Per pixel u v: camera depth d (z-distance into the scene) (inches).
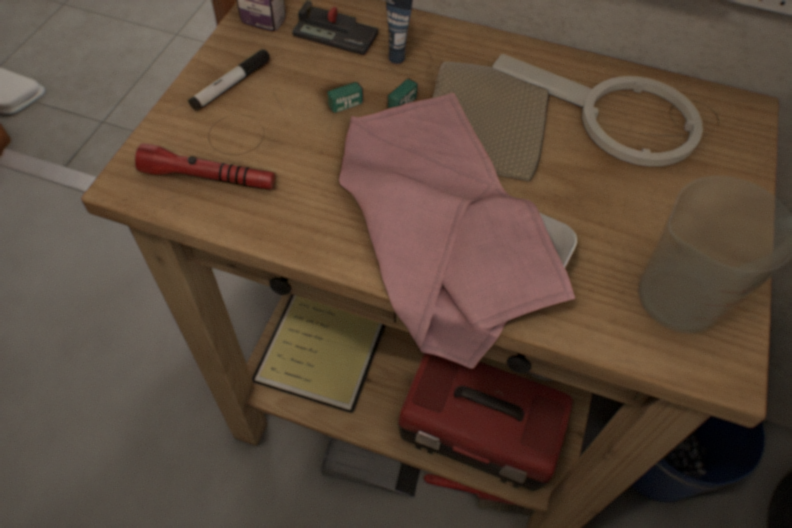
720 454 58.24
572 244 28.97
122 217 31.61
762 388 27.32
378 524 57.70
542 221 29.26
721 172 33.80
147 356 65.69
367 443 52.78
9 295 68.96
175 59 89.64
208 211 31.40
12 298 68.78
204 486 59.00
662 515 58.88
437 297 28.87
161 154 31.59
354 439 52.92
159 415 62.43
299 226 31.09
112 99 85.10
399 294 29.05
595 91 36.06
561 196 32.59
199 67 36.86
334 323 58.36
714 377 27.52
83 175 77.92
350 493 59.07
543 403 49.18
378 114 35.06
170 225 30.91
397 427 53.58
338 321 58.48
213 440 61.29
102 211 31.82
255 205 31.69
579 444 53.28
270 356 56.43
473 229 28.79
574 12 37.43
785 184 41.82
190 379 64.51
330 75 36.84
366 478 59.68
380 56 37.84
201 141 33.83
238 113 35.01
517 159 33.51
